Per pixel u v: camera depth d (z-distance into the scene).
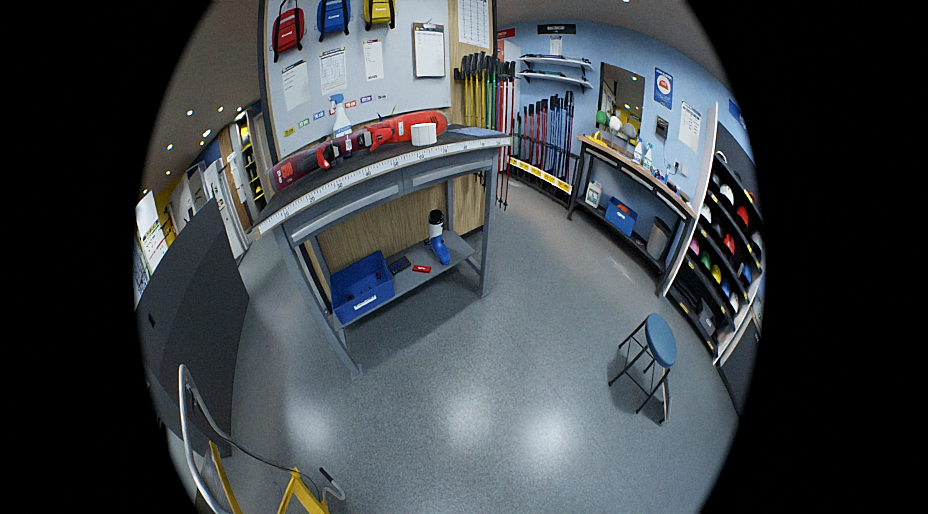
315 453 0.636
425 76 0.906
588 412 0.743
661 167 1.032
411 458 0.710
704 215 0.493
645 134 1.095
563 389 0.872
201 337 0.413
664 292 1.128
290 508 0.354
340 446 0.700
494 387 0.945
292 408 0.771
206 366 0.399
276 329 1.148
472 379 0.986
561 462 0.612
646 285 1.282
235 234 1.804
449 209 1.441
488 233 1.103
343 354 0.859
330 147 0.548
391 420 0.834
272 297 1.390
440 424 0.829
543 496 0.522
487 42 0.979
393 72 0.817
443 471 0.671
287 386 0.858
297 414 0.756
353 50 0.629
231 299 0.964
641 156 1.255
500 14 1.694
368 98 0.819
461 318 1.264
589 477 0.504
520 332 1.162
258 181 2.700
